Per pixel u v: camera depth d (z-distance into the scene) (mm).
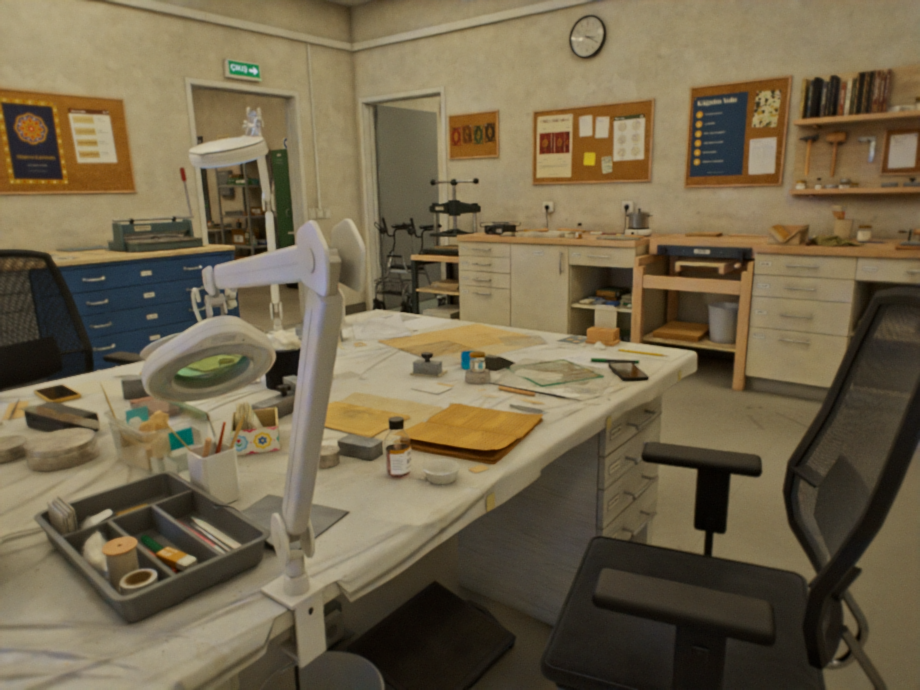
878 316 1193
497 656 1738
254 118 2044
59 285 2467
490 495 1171
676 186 4794
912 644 1838
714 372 4481
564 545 1851
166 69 5041
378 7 6154
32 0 4303
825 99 3965
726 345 4195
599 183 5153
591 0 4871
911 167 3910
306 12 5982
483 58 5572
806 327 3786
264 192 2352
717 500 1457
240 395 1717
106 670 735
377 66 6302
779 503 2645
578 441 1437
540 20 5189
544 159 5392
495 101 5582
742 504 2643
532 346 2174
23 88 4322
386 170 6826
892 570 2183
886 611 1978
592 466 1743
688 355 2017
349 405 1601
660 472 2949
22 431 1491
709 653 945
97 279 3919
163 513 1006
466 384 1769
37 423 1488
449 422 1456
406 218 7174
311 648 864
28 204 4425
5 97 4239
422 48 5938
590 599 1289
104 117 4720
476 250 5176
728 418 3604
